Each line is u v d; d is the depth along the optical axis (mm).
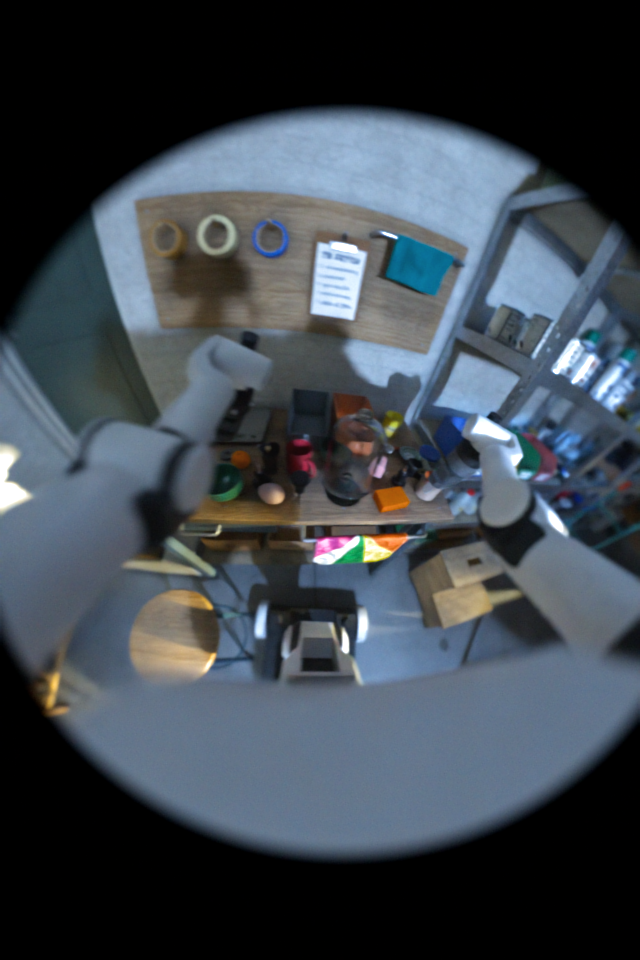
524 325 505
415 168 274
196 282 445
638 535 2279
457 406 959
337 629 546
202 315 527
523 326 509
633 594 84
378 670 935
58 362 497
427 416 999
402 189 321
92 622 719
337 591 1195
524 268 459
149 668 377
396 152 244
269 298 530
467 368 795
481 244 422
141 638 419
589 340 505
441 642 1068
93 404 700
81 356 524
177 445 164
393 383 842
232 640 907
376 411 953
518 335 535
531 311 577
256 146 210
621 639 74
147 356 592
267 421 763
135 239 304
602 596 102
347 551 636
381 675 919
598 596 105
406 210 366
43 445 660
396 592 1247
